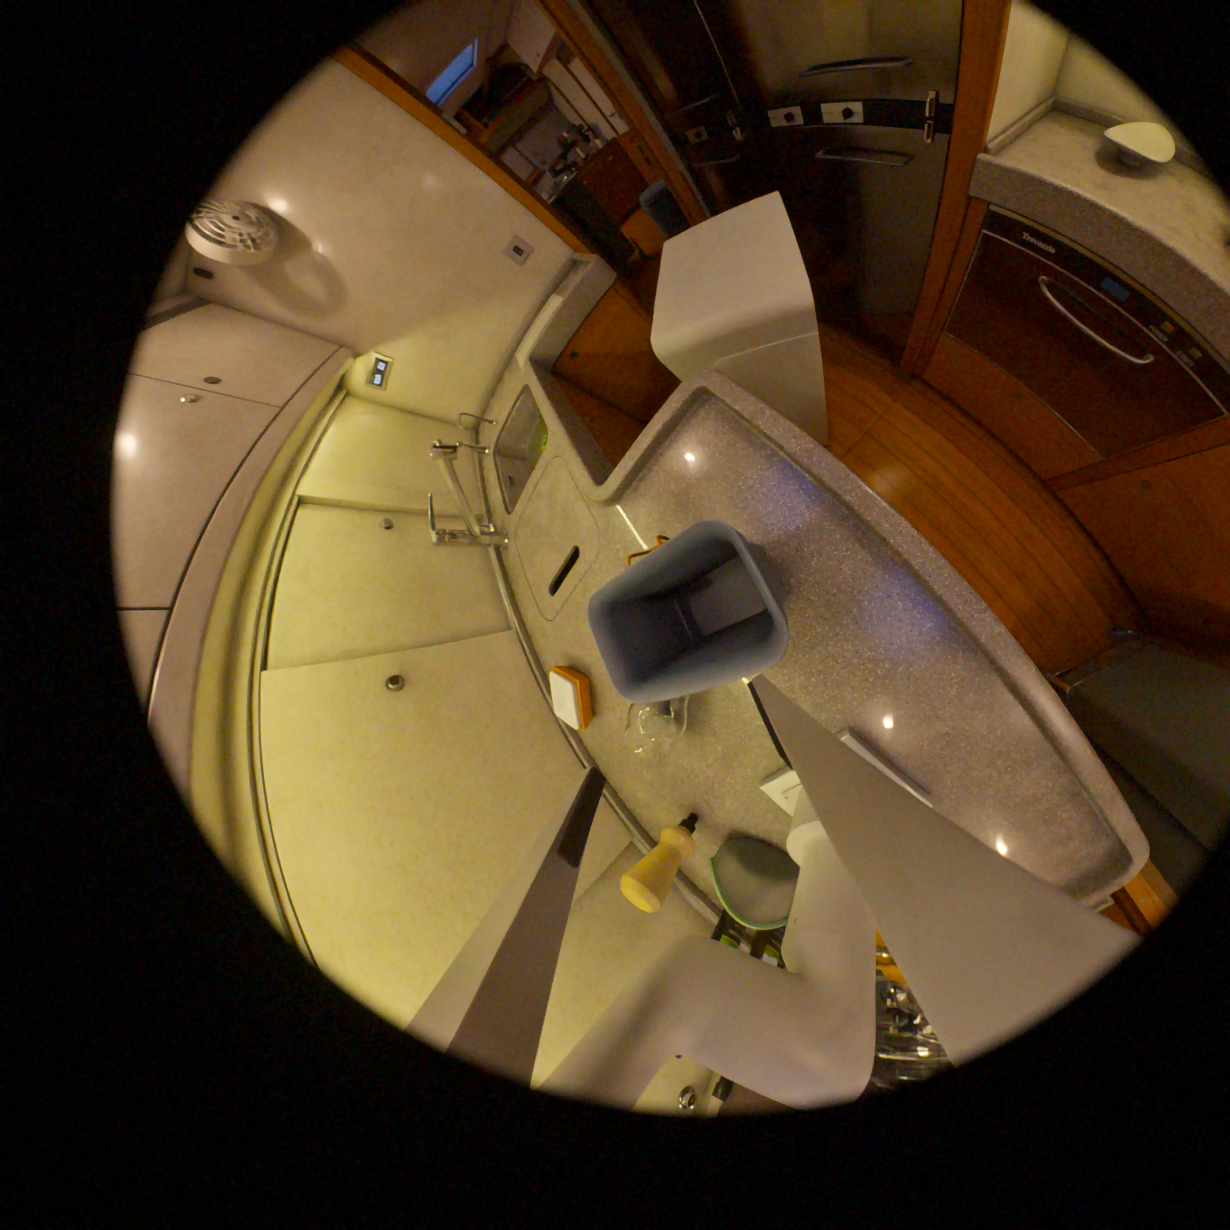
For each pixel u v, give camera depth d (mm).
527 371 673
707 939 73
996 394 634
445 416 827
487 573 628
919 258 480
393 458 543
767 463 333
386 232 272
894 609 251
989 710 182
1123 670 319
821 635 283
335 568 284
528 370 671
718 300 451
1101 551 548
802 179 471
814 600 291
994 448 819
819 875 120
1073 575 610
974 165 179
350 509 370
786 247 394
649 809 365
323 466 328
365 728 183
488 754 314
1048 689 139
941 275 467
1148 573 331
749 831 279
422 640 374
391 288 392
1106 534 473
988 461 831
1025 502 745
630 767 392
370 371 491
